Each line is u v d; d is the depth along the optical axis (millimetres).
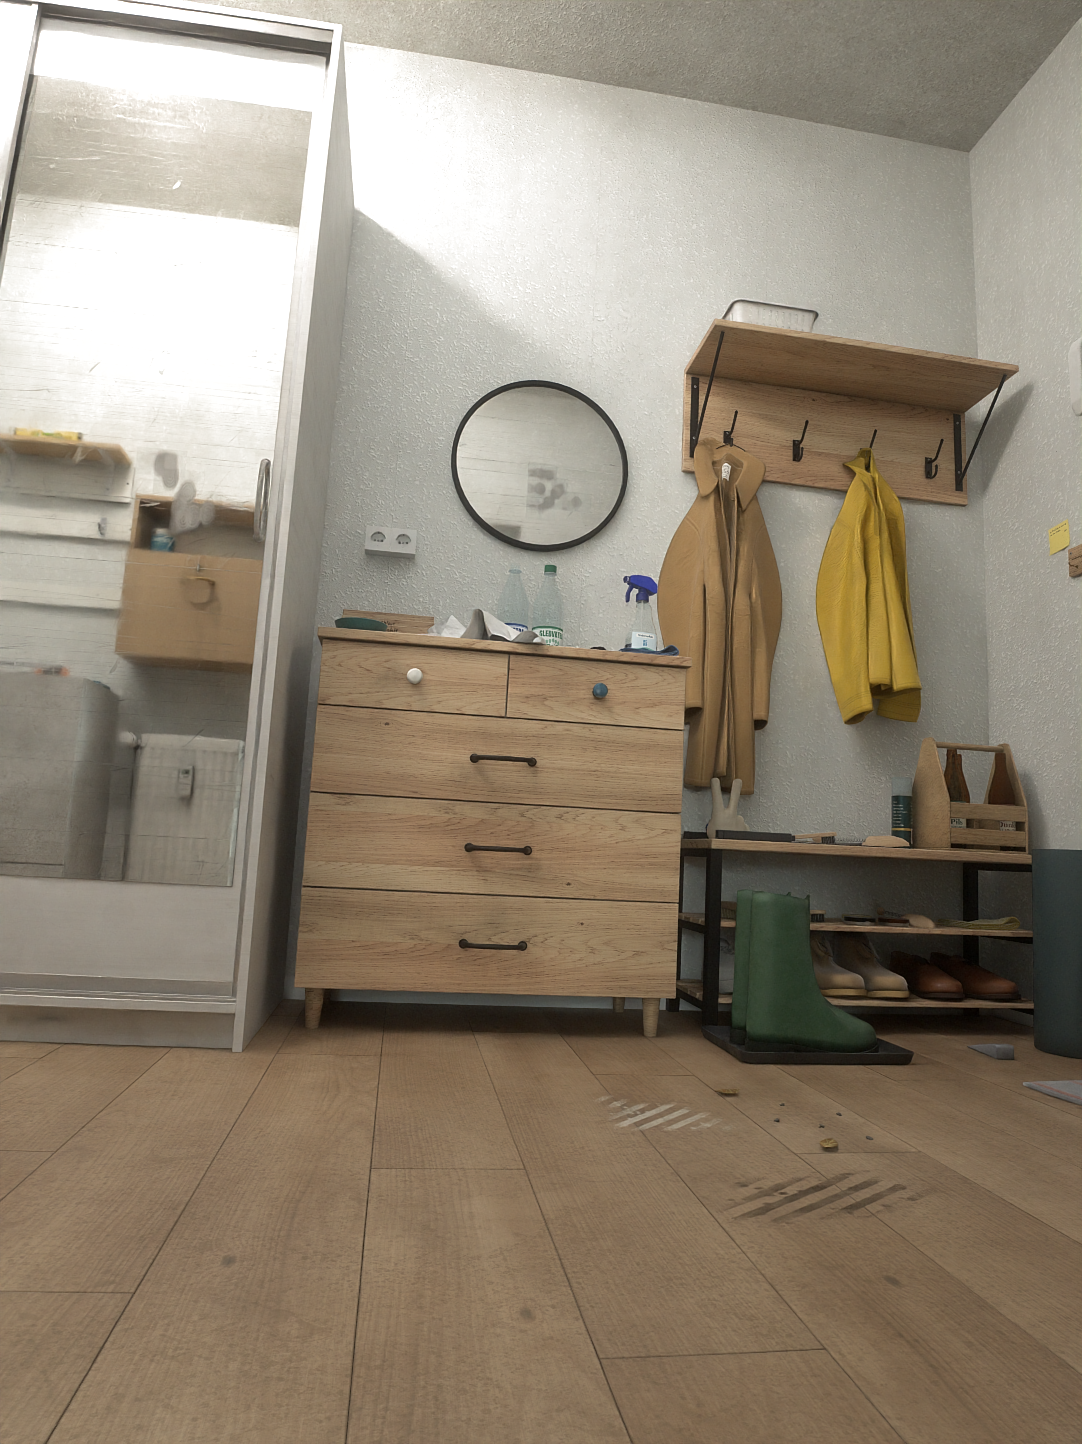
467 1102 1403
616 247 2635
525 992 1922
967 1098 1563
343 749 1930
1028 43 2462
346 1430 592
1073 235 2368
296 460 1811
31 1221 878
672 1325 753
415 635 1973
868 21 2435
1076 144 2369
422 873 1922
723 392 2603
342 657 1955
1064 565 2341
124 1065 1499
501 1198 1019
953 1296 822
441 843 1936
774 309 2447
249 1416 599
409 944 1899
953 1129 1369
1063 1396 661
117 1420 583
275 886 1955
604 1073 1637
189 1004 1640
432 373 2498
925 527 2669
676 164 2704
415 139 2585
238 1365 658
